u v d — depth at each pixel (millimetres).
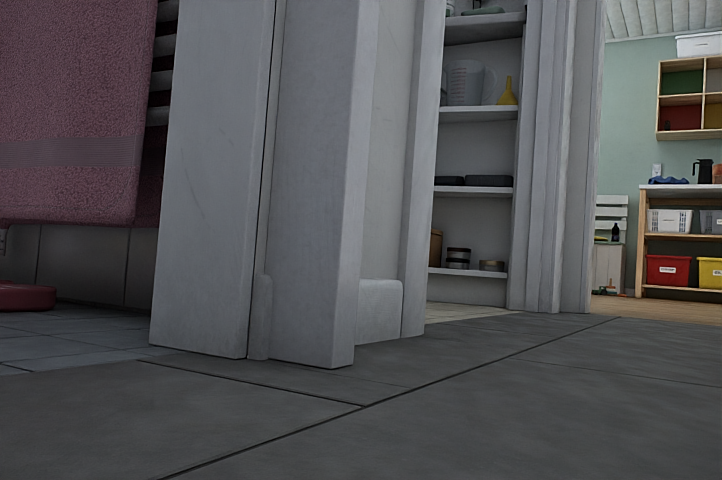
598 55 1664
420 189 748
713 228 4535
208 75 515
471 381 462
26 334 531
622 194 5347
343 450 265
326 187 479
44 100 742
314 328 474
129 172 658
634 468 270
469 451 278
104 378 377
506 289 1655
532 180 1548
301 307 481
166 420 293
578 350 729
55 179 705
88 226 860
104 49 698
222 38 510
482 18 1679
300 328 480
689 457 295
